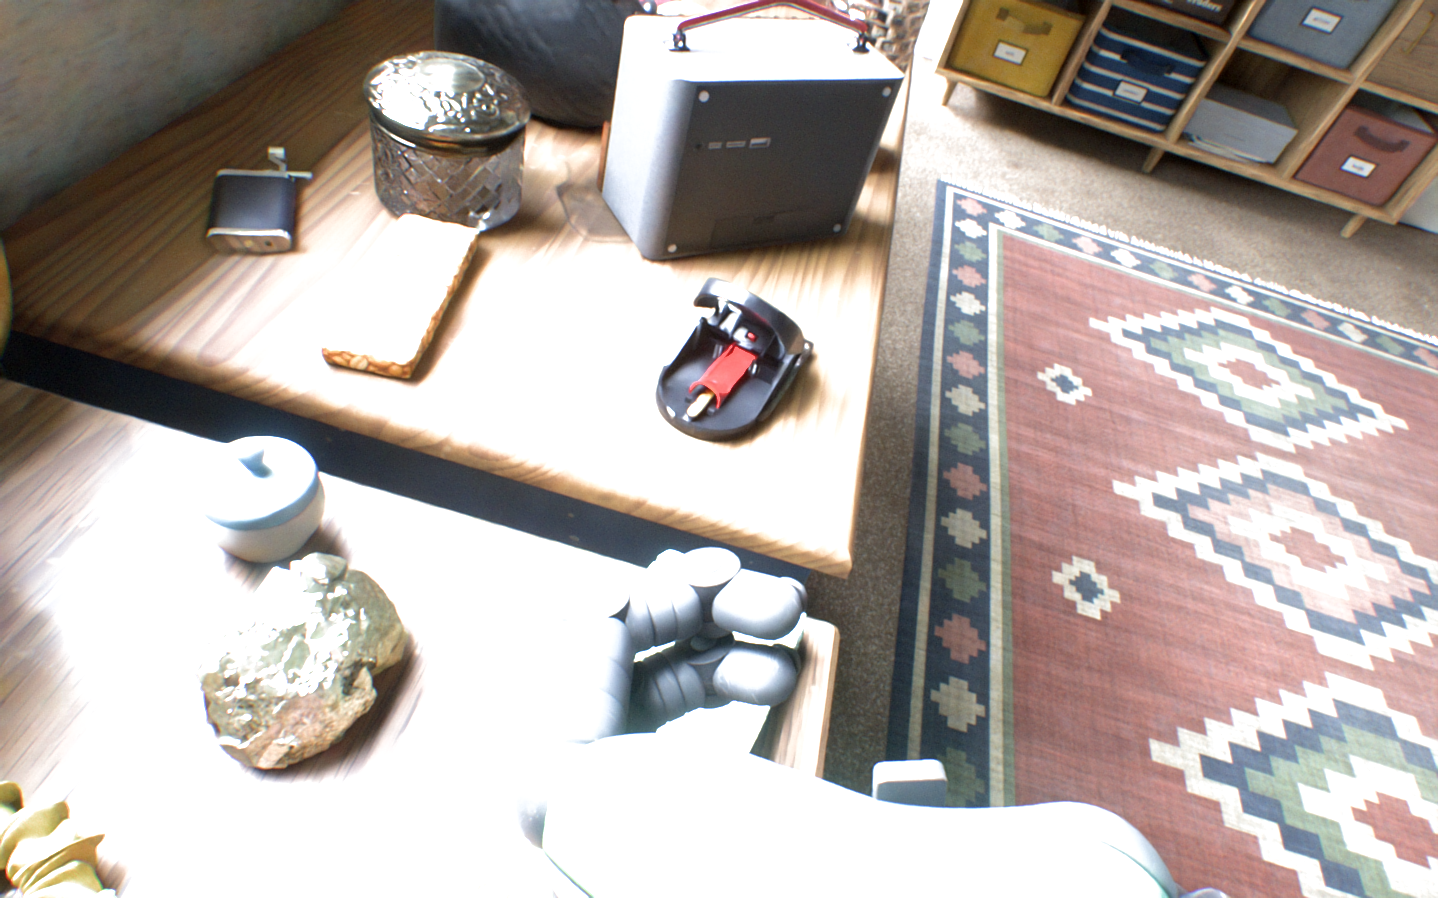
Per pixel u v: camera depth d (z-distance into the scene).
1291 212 2.841
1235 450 1.860
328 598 0.309
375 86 0.473
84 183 0.473
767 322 0.437
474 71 0.497
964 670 1.310
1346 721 1.423
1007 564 1.478
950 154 2.519
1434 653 1.583
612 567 0.400
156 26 0.528
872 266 0.607
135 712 0.311
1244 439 1.896
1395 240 2.894
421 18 0.694
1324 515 1.781
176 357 0.414
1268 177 2.672
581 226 0.557
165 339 0.415
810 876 0.160
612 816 0.179
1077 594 1.470
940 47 2.646
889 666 1.289
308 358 0.428
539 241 0.536
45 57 0.460
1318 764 1.350
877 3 0.598
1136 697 1.353
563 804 0.188
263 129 0.545
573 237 0.547
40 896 0.253
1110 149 2.832
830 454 0.471
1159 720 1.334
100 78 0.499
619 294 0.520
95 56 0.491
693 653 0.271
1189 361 2.058
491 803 0.319
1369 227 2.916
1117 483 1.691
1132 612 1.472
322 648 0.304
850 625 1.322
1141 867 0.142
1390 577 1.699
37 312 0.411
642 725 0.253
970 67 2.627
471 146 0.480
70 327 0.412
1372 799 1.330
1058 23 2.501
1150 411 1.882
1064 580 1.484
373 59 0.634
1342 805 1.309
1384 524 1.810
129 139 0.534
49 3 0.452
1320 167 2.662
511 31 0.560
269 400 0.421
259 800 0.302
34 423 0.379
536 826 0.195
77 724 0.304
